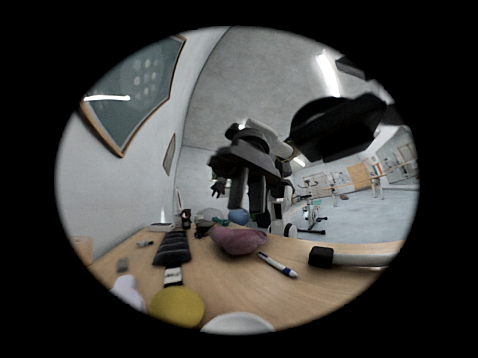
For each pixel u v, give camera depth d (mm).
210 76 675
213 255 186
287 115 1579
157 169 689
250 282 84
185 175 2237
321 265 73
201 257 172
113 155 149
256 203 98
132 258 87
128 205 251
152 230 319
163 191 978
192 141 2344
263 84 866
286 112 1491
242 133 151
